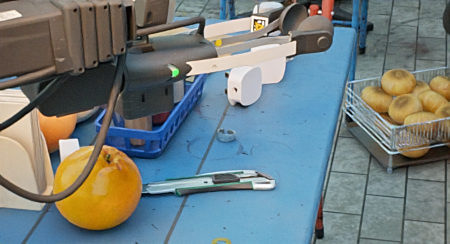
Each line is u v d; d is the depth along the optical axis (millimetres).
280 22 998
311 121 1203
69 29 738
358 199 2434
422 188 2478
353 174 2545
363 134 2725
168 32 1463
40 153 1031
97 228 971
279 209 1022
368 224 2331
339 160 2613
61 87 798
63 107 807
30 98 815
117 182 955
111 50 769
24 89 825
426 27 3474
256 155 1127
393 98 2783
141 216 1013
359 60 3215
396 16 3575
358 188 2482
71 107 810
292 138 1164
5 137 993
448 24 3043
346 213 2376
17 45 729
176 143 1156
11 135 1001
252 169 1098
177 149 1142
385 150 2639
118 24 764
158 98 915
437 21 3525
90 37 752
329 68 1348
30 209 1026
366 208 2396
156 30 867
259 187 1054
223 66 916
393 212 2378
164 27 870
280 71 1299
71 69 751
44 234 984
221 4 2801
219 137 1157
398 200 2427
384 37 3393
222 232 984
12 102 985
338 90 1285
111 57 771
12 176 1011
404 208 2394
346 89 2717
